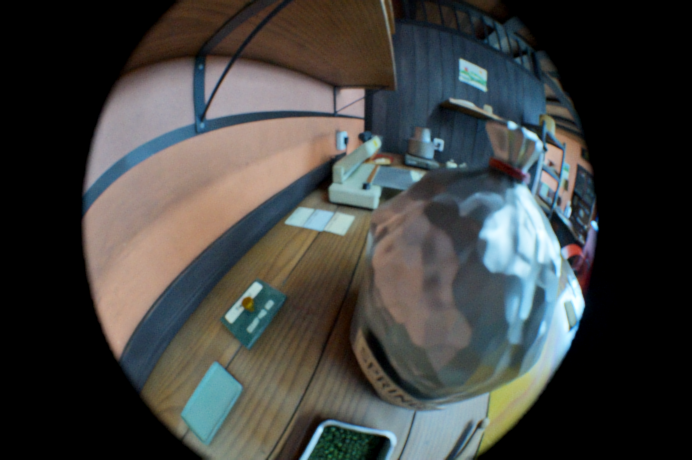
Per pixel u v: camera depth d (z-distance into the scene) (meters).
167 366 0.076
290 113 0.415
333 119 0.709
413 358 0.053
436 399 0.053
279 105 0.362
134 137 0.062
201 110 0.168
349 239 0.390
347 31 0.166
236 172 0.293
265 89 0.297
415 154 0.956
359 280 0.291
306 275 0.300
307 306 0.245
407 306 0.067
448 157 1.166
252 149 0.322
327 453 0.053
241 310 0.208
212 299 0.228
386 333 0.076
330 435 0.077
